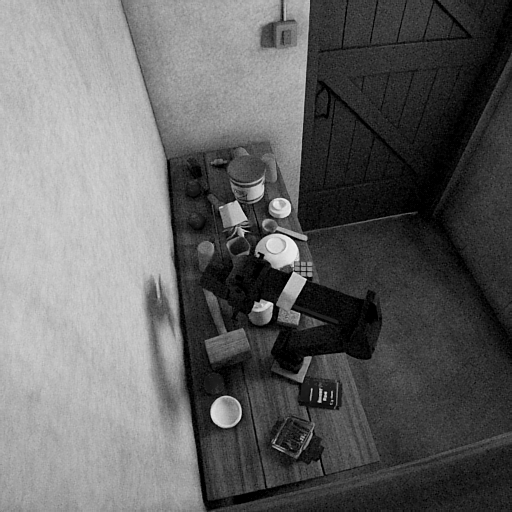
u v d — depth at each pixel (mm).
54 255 356
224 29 1142
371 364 1814
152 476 513
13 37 332
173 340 914
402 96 1575
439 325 1904
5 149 293
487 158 1747
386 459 1562
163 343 791
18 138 318
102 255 504
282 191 1374
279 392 964
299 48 1241
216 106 1376
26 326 281
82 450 327
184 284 1170
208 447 895
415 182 2049
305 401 941
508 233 1708
